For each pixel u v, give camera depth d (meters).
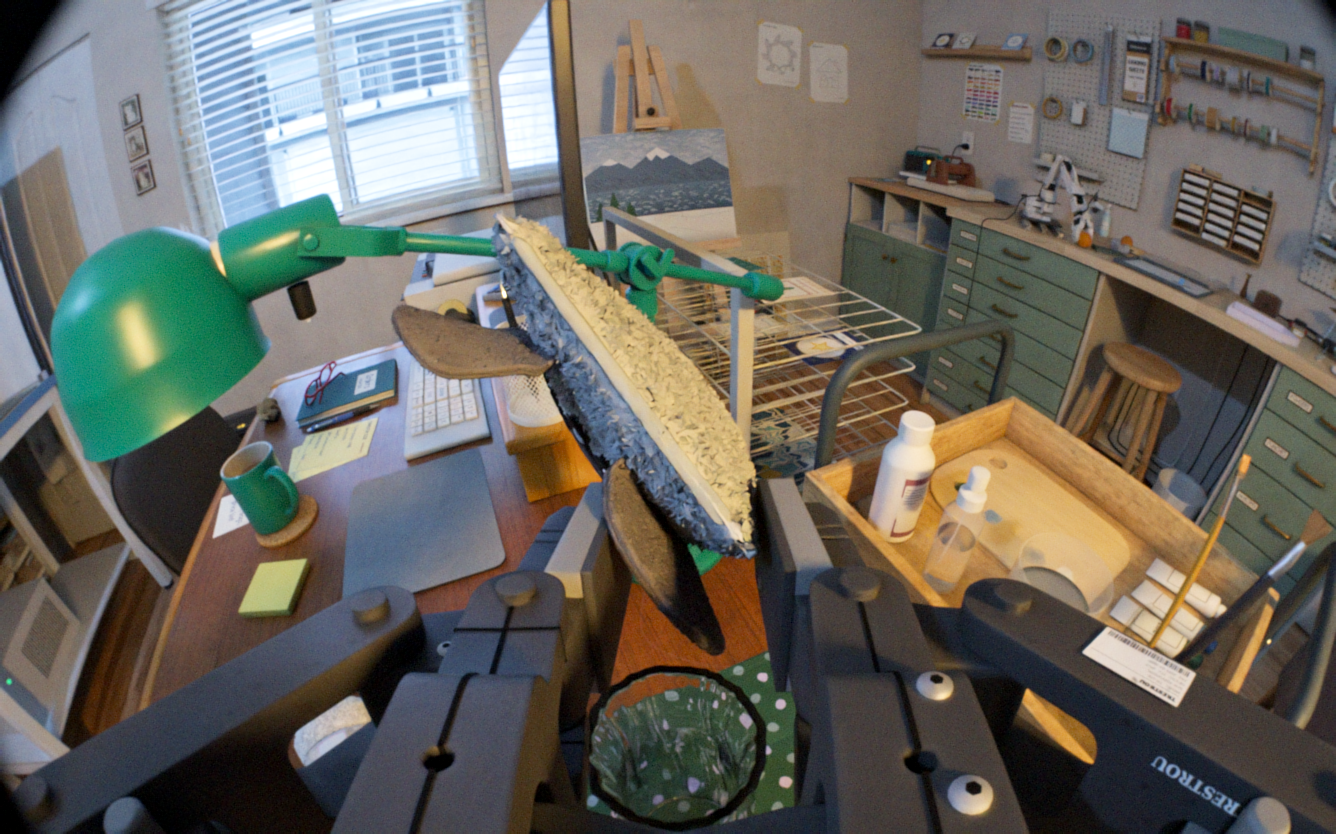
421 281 1.080
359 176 1.509
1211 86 0.912
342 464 0.652
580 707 0.063
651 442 0.083
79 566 1.006
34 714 0.501
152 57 0.806
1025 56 1.490
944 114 2.064
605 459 0.105
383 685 0.050
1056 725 0.260
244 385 1.580
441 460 0.648
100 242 1.011
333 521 0.553
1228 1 0.684
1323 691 0.407
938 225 2.011
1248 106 0.821
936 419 2.042
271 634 0.408
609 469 0.089
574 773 0.054
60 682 0.648
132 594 1.215
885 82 2.046
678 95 1.765
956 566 0.404
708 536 0.084
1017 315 1.531
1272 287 0.976
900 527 0.470
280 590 0.445
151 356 0.134
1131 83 1.165
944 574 0.413
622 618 0.090
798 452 0.994
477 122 1.597
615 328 0.090
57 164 0.754
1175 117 1.093
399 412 0.765
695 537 0.093
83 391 0.116
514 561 0.508
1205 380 1.314
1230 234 1.040
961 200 1.814
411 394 0.790
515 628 0.053
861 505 0.532
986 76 1.757
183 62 0.939
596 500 0.090
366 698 0.051
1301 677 0.143
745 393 0.603
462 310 1.012
